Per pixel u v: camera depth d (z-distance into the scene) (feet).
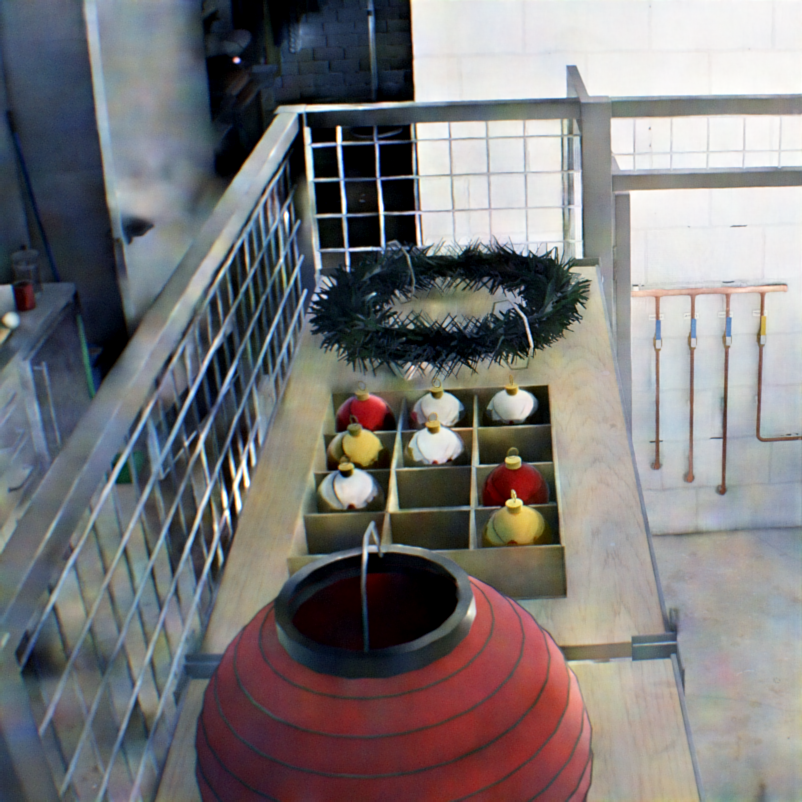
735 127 14.064
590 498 3.889
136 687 2.901
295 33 32.581
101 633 13.461
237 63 26.654
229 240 4.078
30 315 14.134
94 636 2.669
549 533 3.444
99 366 18.997
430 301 5.310
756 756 12.173
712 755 12.177
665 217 14.335
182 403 17.356
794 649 13.774
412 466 3.794
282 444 4.140
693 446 15.468
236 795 2.025
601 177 5.770
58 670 12.793
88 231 18.548
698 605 14.506
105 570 2.791
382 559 2.356
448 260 5.229
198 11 17.507
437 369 4.705
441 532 3.554
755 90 13.940
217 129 23.442
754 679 13.285
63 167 18.123
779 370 15.255
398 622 2.630
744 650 13.746
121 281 15.523
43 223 18.382
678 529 15.876
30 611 2.202
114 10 14.735
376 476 3.726
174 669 3.233
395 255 5.049
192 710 2.897
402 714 2.022
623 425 4.333
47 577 2.307
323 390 4.519
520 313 4.546
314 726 1.999
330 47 33.771
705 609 14.437
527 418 4.046
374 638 2.630
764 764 12.068
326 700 2.020
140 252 15.864
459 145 13.682
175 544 15.227
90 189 18.315
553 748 2.167
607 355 4.852
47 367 14.103
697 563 15.302
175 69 16.790
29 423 13.749
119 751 11.721
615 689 3.057
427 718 2.030
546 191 14.020
